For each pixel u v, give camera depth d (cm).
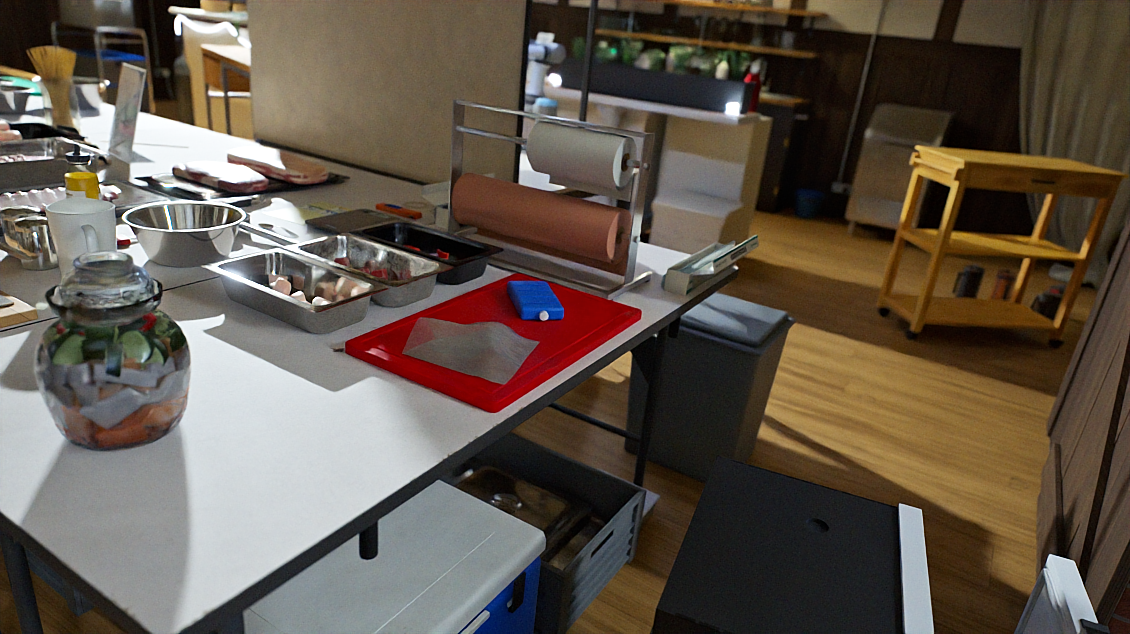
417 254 160.2
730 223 414.2
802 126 597.4
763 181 592.7
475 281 166.0
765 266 460.1
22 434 95.3
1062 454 221.5
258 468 93.6
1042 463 264.3
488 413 112.1
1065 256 356.7
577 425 256.6
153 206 163.5
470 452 104.7
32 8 708.6
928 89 553.5
